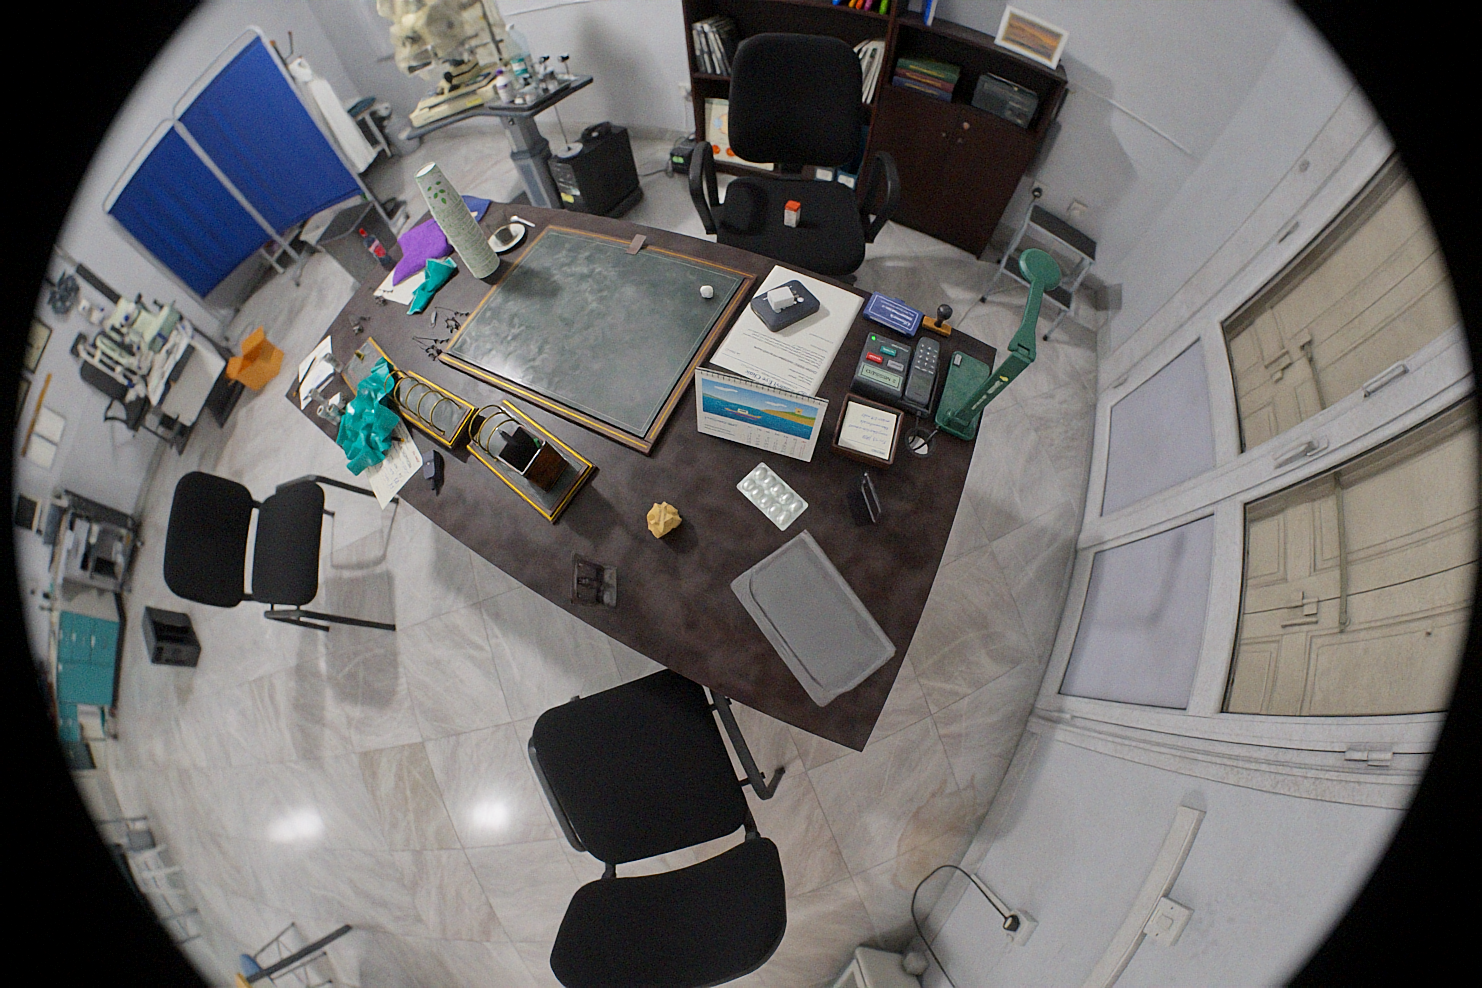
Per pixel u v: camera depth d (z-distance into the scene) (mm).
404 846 1093
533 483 683
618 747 858
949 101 1233
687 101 1930
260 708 1216
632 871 1129
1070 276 1653
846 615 684
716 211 1401
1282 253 545
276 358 1807
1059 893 663
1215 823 398
